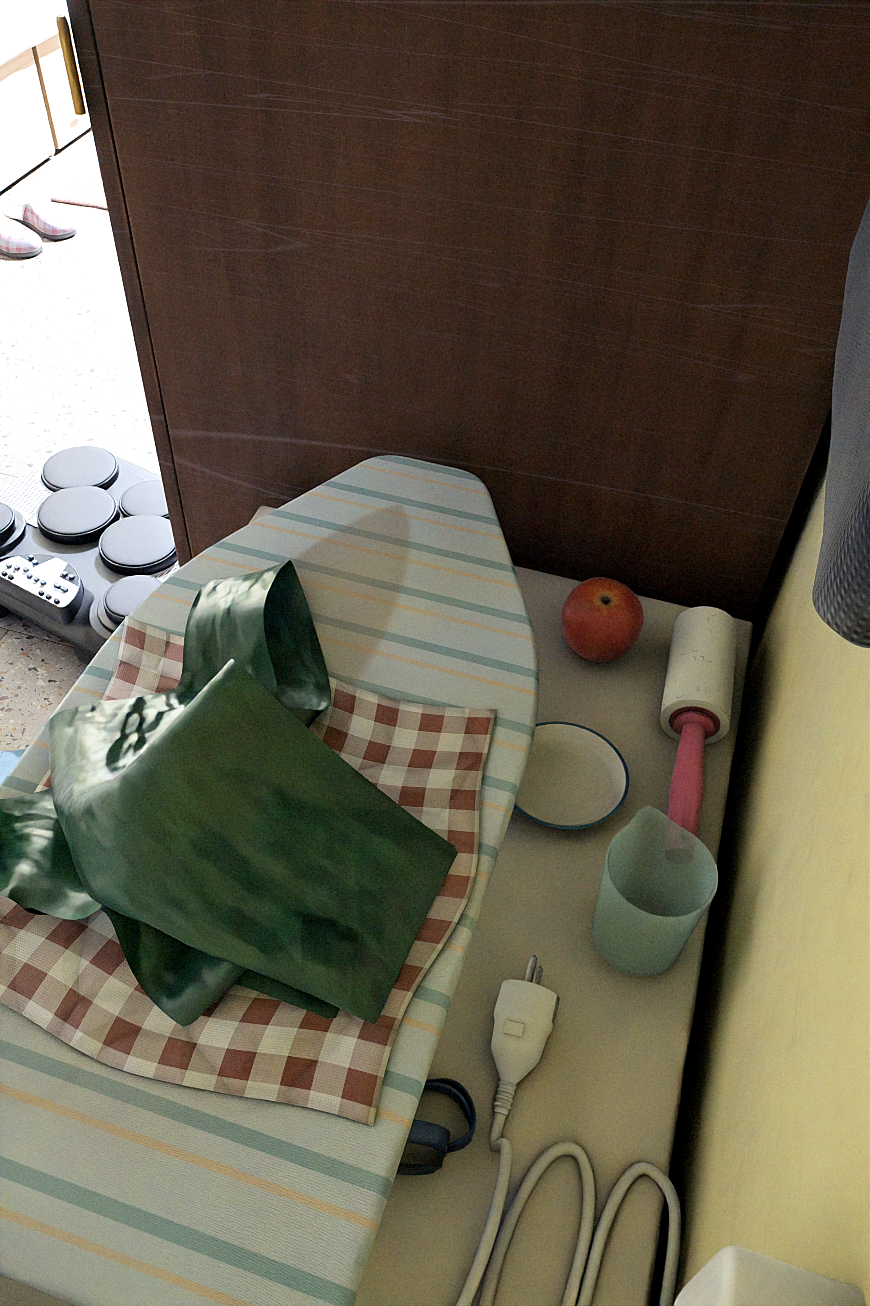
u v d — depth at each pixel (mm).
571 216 714
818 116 625
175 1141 494
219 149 758
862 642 393
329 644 712
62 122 3303
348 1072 516
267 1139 496
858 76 604
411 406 868
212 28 698
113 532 1915
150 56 725
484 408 847
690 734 760
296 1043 525
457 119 691
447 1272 552
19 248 2860
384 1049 524
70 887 561
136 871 521
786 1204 399
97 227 3019
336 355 855
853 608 385
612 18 622
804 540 827
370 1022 526
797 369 742
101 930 563
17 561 1859
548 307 767
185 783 532
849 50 597
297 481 968
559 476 872
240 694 541
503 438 862
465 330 802
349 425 903
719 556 880
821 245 677
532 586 909
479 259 757
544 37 640
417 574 762
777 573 948
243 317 857
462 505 817
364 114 708
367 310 816
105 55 735
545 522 912
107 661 695
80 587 1827
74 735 613
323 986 522
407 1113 507
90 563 1892
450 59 666
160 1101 506
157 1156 489
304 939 527
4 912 568
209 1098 507
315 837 558
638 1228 570
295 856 549
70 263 2874
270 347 870
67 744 609
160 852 525
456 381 837
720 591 907
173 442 982
